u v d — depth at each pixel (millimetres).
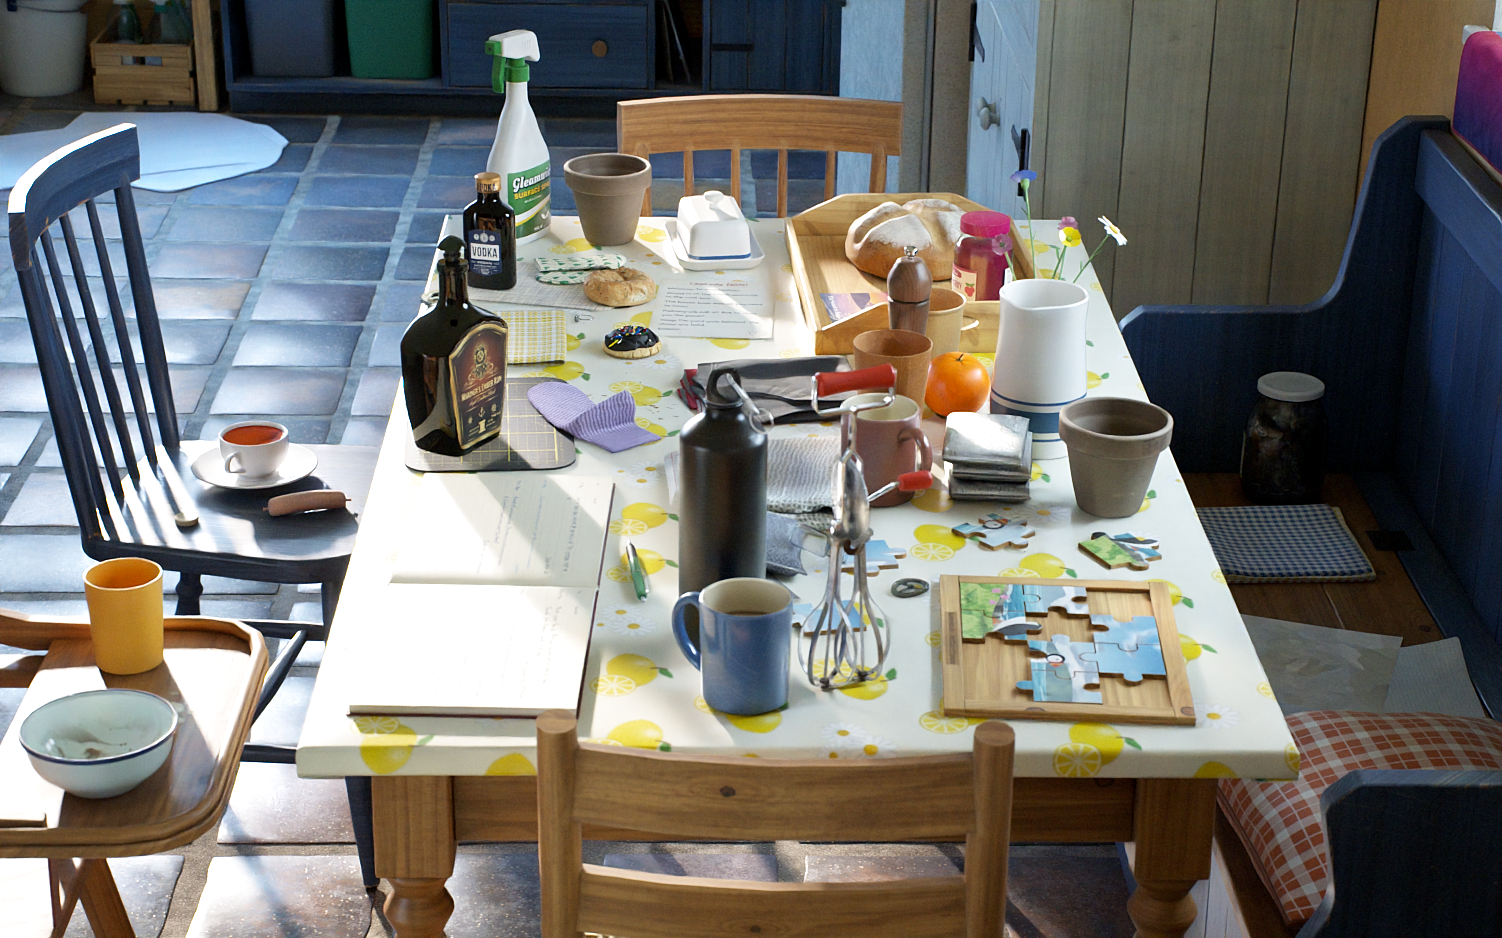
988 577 2623
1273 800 2710
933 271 3415
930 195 3594
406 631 2495
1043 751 2328
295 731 3954
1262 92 3964
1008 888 3585
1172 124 3979
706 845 3677
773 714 2378
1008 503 2812
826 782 2117
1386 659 3196
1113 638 2505
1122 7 3911
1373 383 3673
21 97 7071
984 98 4451
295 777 3830
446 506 2759
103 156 3579
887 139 3813
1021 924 3505
